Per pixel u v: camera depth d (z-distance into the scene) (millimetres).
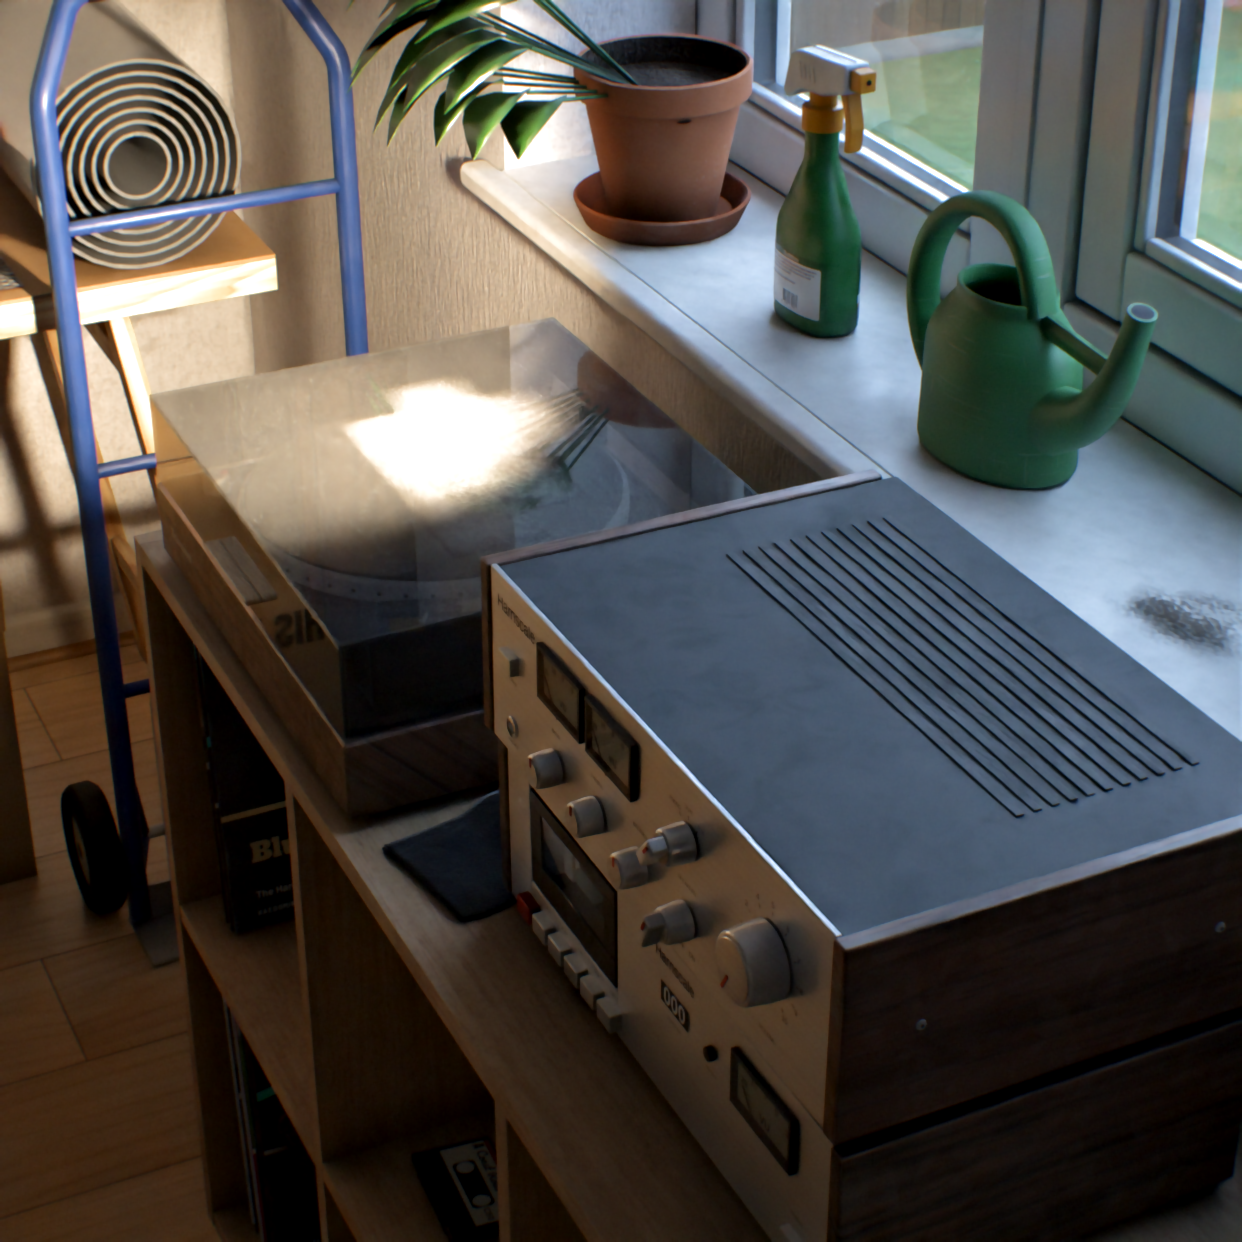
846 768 1314
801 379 1957
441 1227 1892
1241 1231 1375
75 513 3297
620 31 2361
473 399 2586
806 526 1551
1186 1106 1346
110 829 2789
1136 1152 1345
